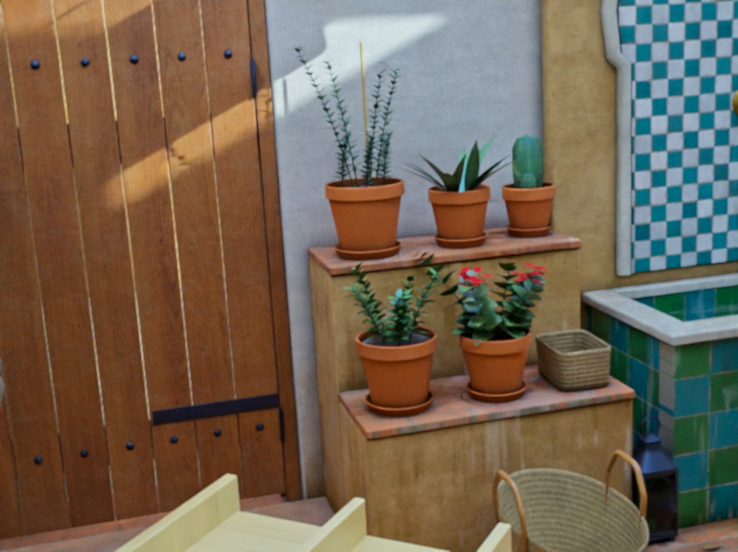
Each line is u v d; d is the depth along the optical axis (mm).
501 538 1435
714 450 2500
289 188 2615
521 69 2715
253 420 2719
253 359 2684
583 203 2778
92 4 2401
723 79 2804
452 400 2375
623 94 2717
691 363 2431
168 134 2508
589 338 2501
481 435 2298
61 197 2472
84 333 2553
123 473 2654
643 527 2031
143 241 2545
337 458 2572
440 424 2257
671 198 2838
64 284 2516
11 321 2501
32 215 2462
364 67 2602
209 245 2591
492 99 2711
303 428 2761
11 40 2370
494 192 2767
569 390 2382
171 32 2460
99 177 2485
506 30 2682
